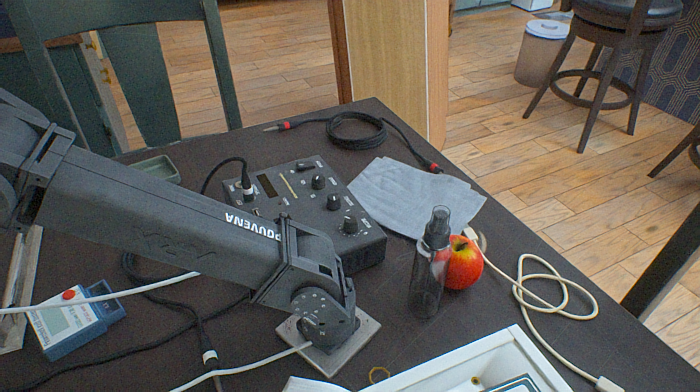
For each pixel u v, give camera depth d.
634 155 2.184
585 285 0.583
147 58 0.992
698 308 1.506
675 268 0.613
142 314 0.535
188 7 0.968
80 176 0.324
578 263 1.644
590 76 2.370
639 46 1.909
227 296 0.557
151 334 0.515
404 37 1.586
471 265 0.535
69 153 0.333
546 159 2.143
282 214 0.425
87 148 0.989
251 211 0.599
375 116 0.900
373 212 0.669
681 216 1.853
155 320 0.529
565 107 2.535
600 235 1.757
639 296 0.662
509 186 1.979
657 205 1.903
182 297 0.555
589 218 1.831
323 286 0.415
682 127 2.391
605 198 1.931
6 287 0.556
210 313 0.530
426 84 1.642
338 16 2.138
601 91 2.033
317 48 3.097
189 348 0.502
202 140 0.819
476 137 2.278
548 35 2.496
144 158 0.773
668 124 2.413
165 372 0.481
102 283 0.553
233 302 0.537
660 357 0.508
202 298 0.554
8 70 1.093
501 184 1.989
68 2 0.880
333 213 0.600
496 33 3.384
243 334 0.517
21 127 0.318
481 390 0.461
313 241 0.435
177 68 2.803
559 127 2.368
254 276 0.399
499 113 2.469
